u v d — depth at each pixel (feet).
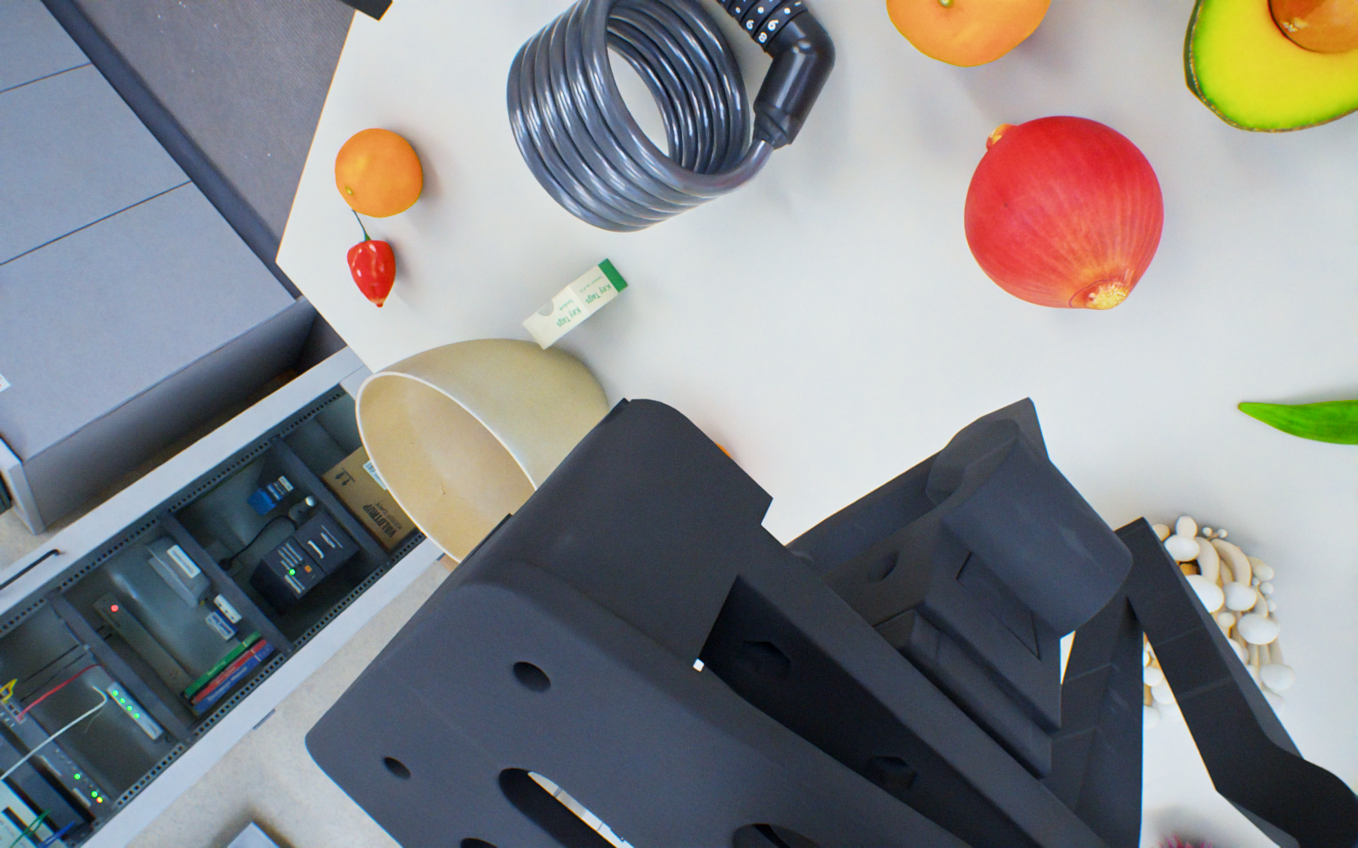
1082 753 0.412
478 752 0.191
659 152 1.027
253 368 7.582
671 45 1.219
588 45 0.983
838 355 1.445
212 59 6.186
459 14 1.464
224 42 5.968
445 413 1.965
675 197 1.098
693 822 0.171
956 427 1.393
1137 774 0.421
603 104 0.990
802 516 1.747
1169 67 0.916
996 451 0.270
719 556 0.194
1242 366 1.065
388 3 0.998
